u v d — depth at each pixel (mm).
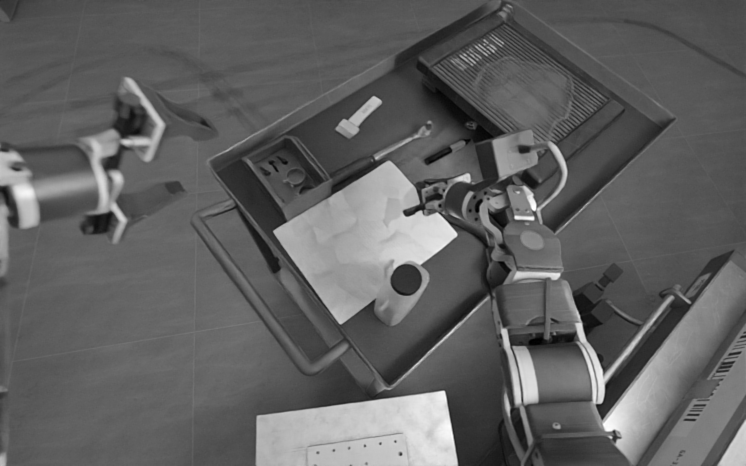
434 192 603
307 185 749
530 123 752
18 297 1411
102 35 1995
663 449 640
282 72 1971
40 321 1381
